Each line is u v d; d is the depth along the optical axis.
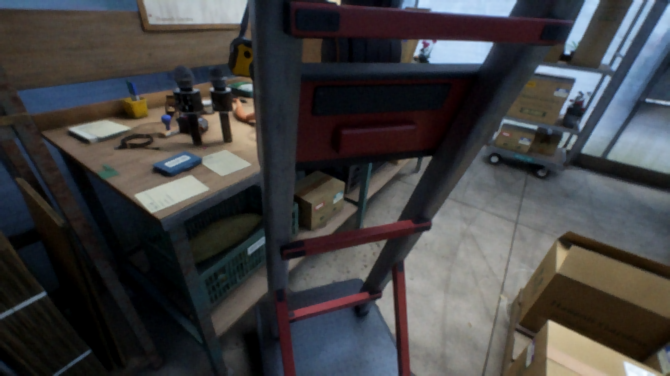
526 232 2.110
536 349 0.954
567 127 2.575
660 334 1.024
